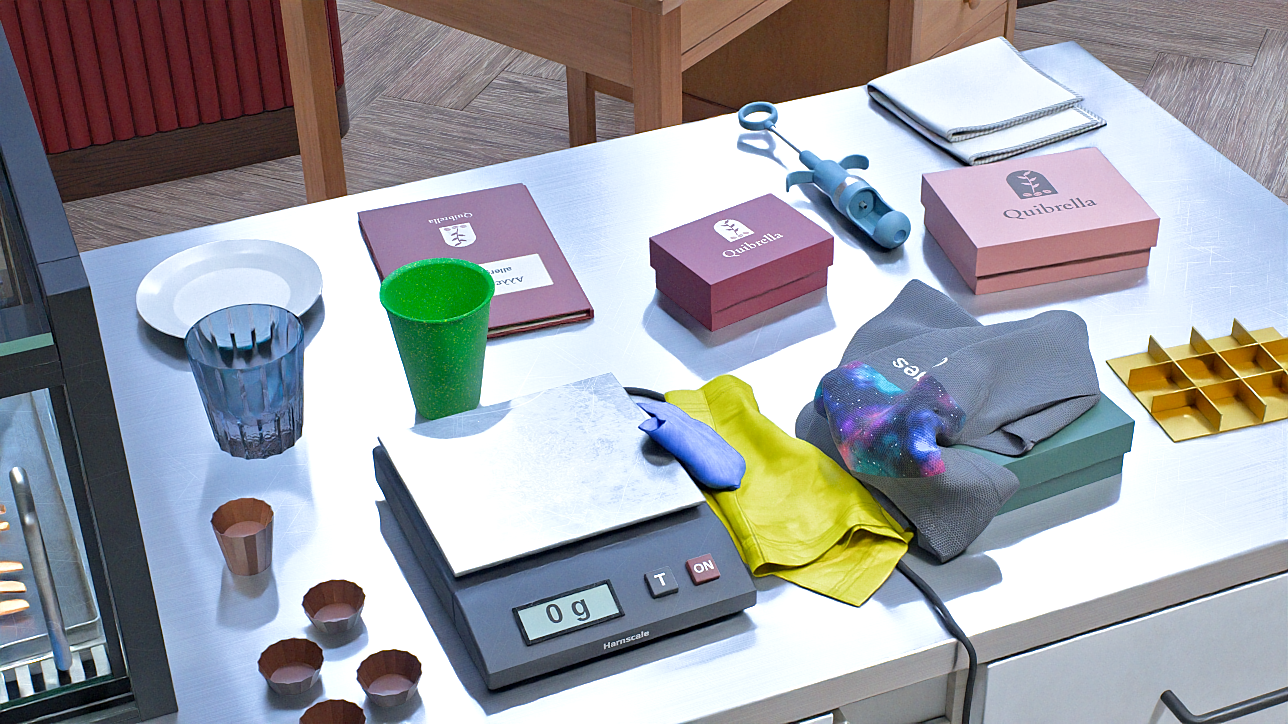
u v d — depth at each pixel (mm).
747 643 1357
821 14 3224
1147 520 1451
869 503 1443
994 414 1454
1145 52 3983
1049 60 2019
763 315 1669
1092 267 1701
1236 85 3866
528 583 1350
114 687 1312
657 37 2572
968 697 1373
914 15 3108
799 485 1475
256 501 1429
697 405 1553
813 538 1434
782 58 3314
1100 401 1485
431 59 4025
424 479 1425
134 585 1252
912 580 1404
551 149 3727
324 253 1760
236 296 1698
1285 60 3942
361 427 1559
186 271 1721
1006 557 1422
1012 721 1424
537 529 1379
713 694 1320
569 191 1835
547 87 3920
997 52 1991
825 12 3217
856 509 1431
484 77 3959
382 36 4111
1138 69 3927
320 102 3058
